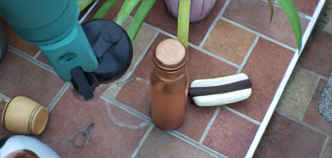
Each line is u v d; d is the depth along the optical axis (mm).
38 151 785
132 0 857
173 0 1095
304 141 1674
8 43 1134
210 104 1018
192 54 1119
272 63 1107
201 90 1018
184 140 1007
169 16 1178
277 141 1674
